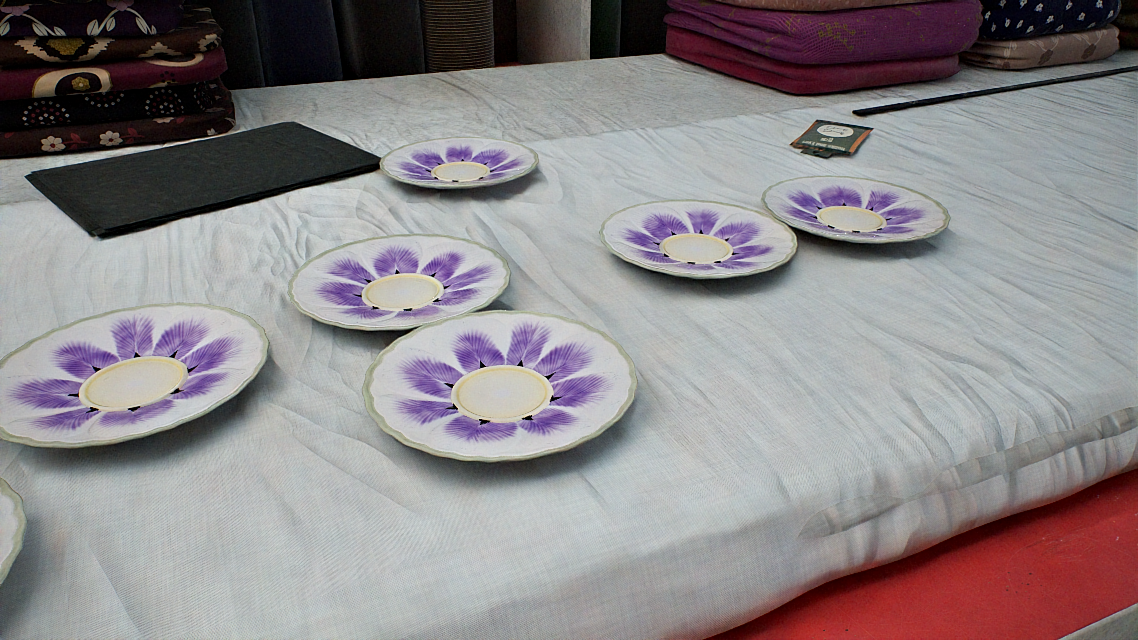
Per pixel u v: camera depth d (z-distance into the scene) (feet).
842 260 2.260
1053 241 2.381
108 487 1.428
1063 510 1.721
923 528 1.509
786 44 3.712
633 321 1.958
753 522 1.385
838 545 1.450
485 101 3.749
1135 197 2.695
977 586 1.538
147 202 2.529
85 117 3.028
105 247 2.307
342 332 1.897
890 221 2.421
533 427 1.507
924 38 3.917
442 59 4.503
